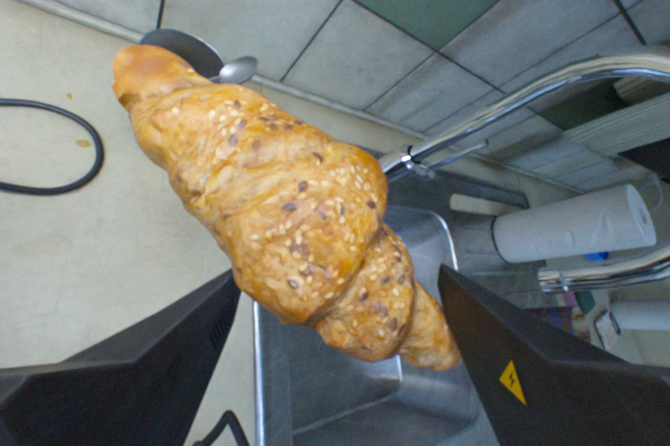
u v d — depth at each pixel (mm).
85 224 274
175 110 94
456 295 106
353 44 384
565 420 65
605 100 563
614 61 264
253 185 89
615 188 547
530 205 847
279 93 445
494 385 88
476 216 671
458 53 414
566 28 393
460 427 472
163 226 310
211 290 102
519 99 325
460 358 119
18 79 278
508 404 82
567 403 64
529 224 630
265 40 365
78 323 254
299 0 321
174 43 291
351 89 466
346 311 98
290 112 447
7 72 275
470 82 475
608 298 987
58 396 53
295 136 95
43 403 51
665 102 459
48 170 271
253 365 321
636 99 508
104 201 287
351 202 91
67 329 249
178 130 95
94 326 259
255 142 92
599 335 853
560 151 765
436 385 567
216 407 292
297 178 89
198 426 280
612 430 55
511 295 659
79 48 313
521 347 76
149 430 75
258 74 417
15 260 244
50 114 283
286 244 88
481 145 430
